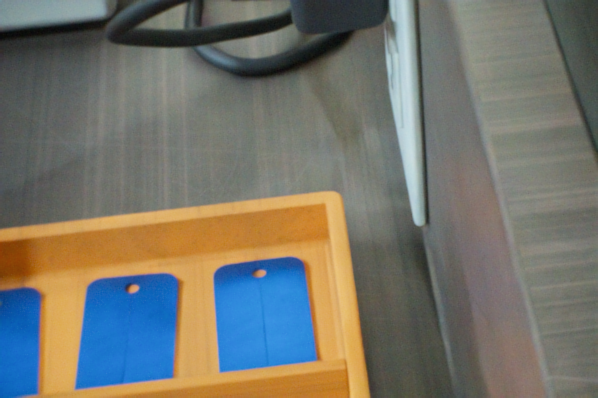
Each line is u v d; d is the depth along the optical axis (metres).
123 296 0.465
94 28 0.582
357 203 0.499
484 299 0.337
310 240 0.477
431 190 0.449
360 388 0.411
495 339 0.324
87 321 0.458
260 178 0.511
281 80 0.550
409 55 0.429
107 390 0.421
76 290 0.471
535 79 0.318
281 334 0.449
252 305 0.459
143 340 0.451
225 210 0.467
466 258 0.367
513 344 0.293
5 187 0.517
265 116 0.536
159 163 0.521
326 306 0.458
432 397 0.436
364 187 0.504
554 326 0.267
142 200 0.507
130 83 0.555
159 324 0.455
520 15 0.335
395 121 0.529
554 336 0.265
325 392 0.427
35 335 0.456
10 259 0.471
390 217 0.493
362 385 0.412
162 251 0.475
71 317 0.462
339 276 0.443
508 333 0.299
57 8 0.565
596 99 0.419
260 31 0.544
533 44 0.327
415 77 0.434
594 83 0.420
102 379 0.441
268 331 0.450
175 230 0.469
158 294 0.465
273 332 0.450
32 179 0.519
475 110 0.314
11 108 0.549
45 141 0.534
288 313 0.455
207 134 0.530
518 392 0.294
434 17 0.377
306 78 0.550
